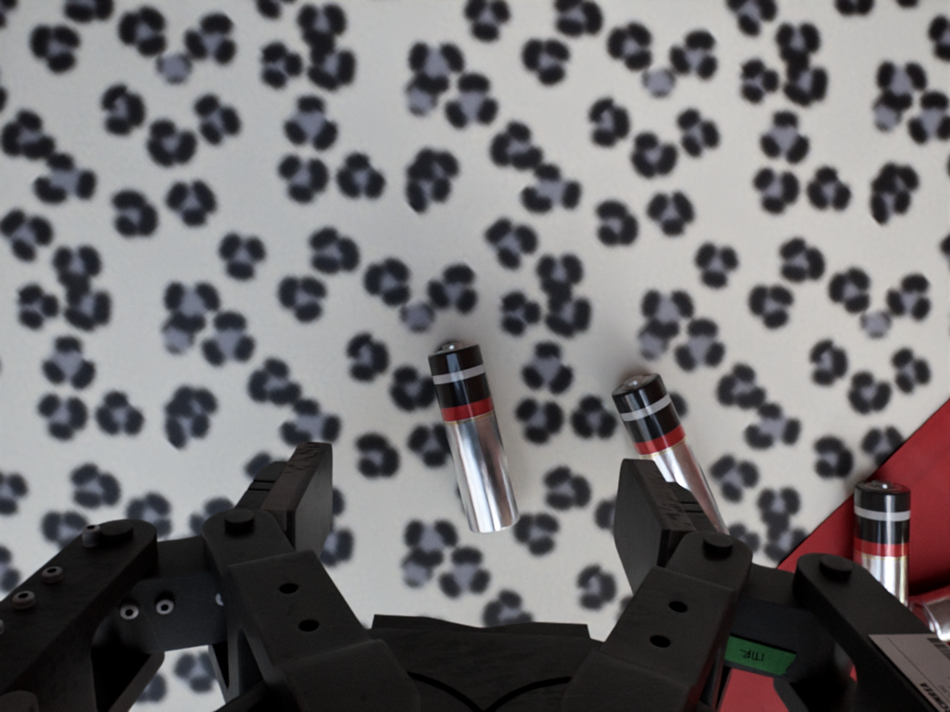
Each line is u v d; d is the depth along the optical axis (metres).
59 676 0.094
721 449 0.209
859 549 0.204
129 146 0.195
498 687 0.091
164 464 0.201
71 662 0.097
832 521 0.212
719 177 0.204
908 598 0.212
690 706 0.083
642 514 0.149
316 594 0.098
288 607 0.095
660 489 0.152
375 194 0.199
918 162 0.206
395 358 0.203
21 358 0.197
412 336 0.202
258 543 0.119
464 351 0.189
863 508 0.202
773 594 0.123
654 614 0.098
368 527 0.206
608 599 0.211
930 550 0.214
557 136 0.201
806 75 0.203
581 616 0.211
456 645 0.099
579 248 0.203
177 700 0.206
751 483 0.211
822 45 0.203
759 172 0.204
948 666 0.098
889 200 0.207
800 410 0.210
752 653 0.123
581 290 0.204
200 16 0.193
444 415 0.194
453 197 0.200
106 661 0.118
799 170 0.205
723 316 0.207
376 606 0.207
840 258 0.207
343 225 0.199
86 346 0.198
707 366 0.207
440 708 0.087
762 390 0.209
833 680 0.121
